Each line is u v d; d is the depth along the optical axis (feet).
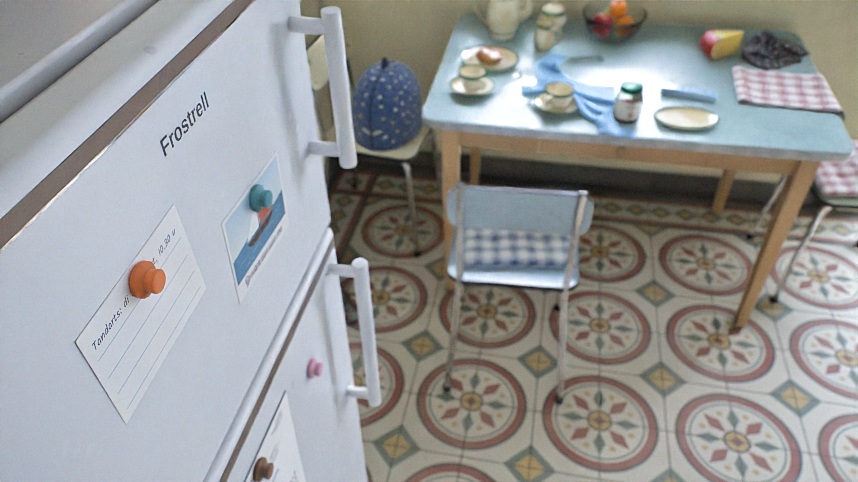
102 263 1.612
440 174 9.377
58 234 1.456
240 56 2.187
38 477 1.487
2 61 1.651
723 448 6.696
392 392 7.241
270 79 2.434
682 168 9.563
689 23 8.273
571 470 6.530
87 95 1.552
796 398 7.137
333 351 3.628
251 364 2.554
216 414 2.309
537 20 7.686
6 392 1.366
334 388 3.731
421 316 8.066
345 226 9.362
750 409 7.033
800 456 6.627
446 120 6.632
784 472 6.502
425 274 8.613
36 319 1.422
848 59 8.217
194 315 2.077
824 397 7.139
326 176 8.547
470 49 7.687
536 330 7.876
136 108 1.670
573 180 9.995
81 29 1.789
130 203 1.693
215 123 2.072
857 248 8.877
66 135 1.456
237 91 2.192
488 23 7.906
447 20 8.804
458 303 6.564
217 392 2.296
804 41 8.172
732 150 6.256
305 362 3.183
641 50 7.716
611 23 7.737
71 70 1.653
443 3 8.670
